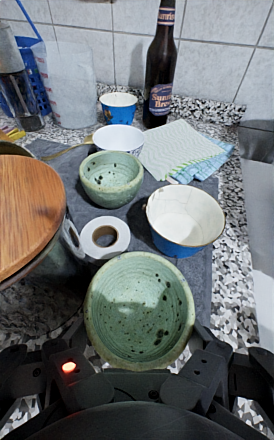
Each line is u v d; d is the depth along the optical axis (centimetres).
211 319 18.5
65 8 40.6
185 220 25.1
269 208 35.7
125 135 33.1
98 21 40.5
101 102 39.2
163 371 8.4
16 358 9.0
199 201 22.9
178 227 24.5
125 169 27.7
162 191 22.5
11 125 42.0
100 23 40.7
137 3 36.8
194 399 5.8
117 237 21.5
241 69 39.2
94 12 39.7
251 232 31.8
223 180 32.7
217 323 18.3
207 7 34.5
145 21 38.3
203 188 30.5
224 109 44.1
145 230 24.7
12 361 8.8
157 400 6.7
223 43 37.3
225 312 19.0
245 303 19.7
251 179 41.2
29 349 16.4
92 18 40.5
